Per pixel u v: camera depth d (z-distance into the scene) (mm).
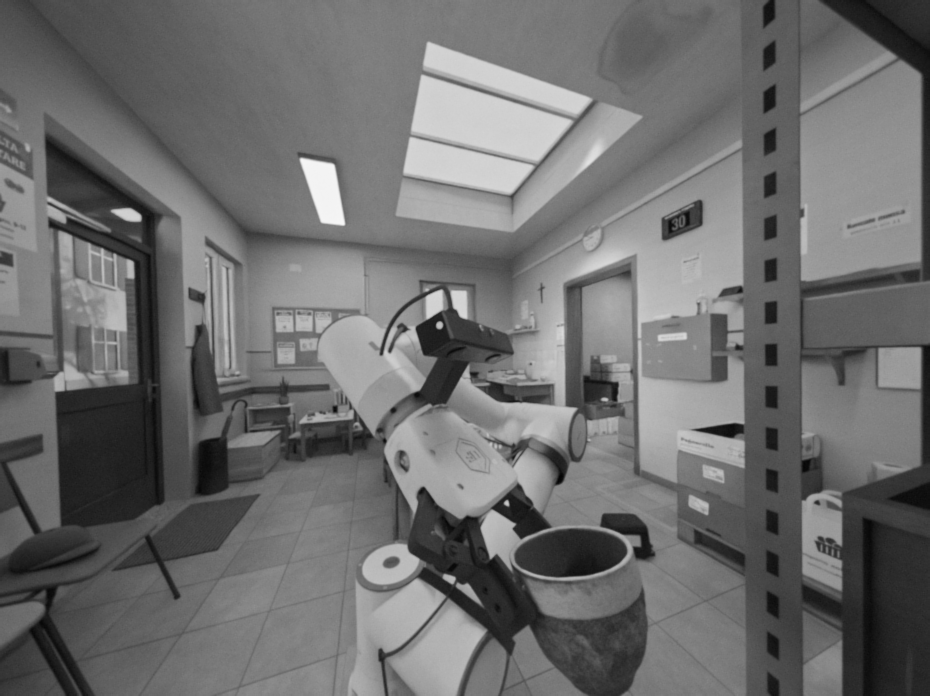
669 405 2470
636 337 2751
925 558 198
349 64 1699
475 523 209
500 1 1414
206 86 1815
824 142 1604
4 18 1273
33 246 1361
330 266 4145
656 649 1130
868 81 1460
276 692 1010
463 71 2289
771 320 251
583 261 3405
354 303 4254
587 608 164
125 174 1904
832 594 1205
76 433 1754
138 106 1945
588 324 5663
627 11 1467
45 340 1402
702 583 1451
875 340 201
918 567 201
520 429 645
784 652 248
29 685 1049
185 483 2484
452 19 1485
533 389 3898
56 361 1336
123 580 1554
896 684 210
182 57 1641
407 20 1485
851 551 220
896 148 1388
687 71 1784
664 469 2526
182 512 2242
